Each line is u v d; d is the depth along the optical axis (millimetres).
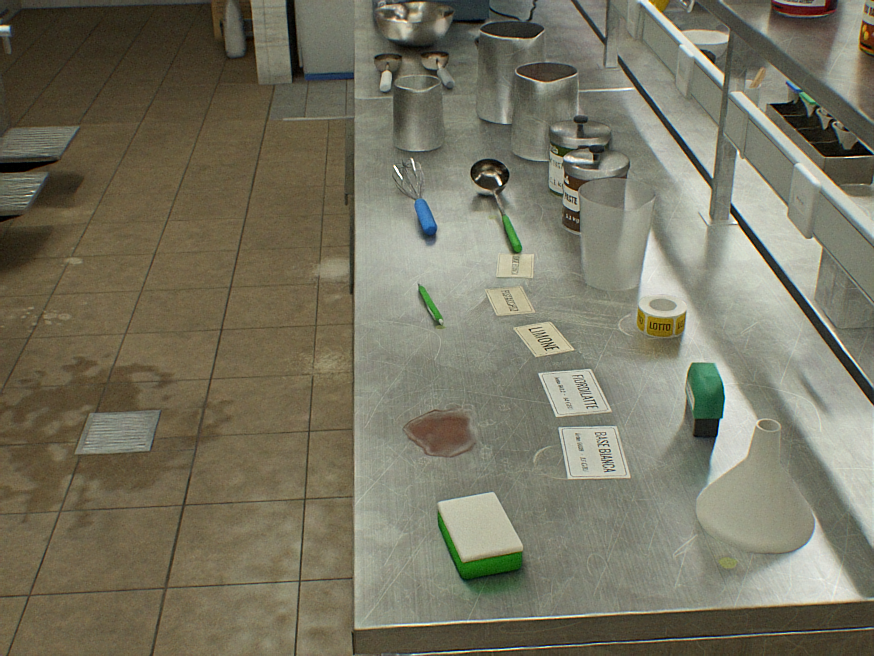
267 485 2845
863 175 2150
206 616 2435
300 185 4645
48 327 3599
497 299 1766
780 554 1228
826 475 1352
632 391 1525
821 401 1496
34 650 2355
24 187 4034
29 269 3979
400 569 1216
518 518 1290
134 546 2644
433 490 1338
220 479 2870
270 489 2830
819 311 1717
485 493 1275
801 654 1195
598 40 3132
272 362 3383
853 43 1448
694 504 1307
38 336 3548
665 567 1212
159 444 3012
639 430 1442
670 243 1942
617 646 1173
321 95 5730
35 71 6201
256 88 5855
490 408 1493
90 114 5516
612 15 2821
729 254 1900
